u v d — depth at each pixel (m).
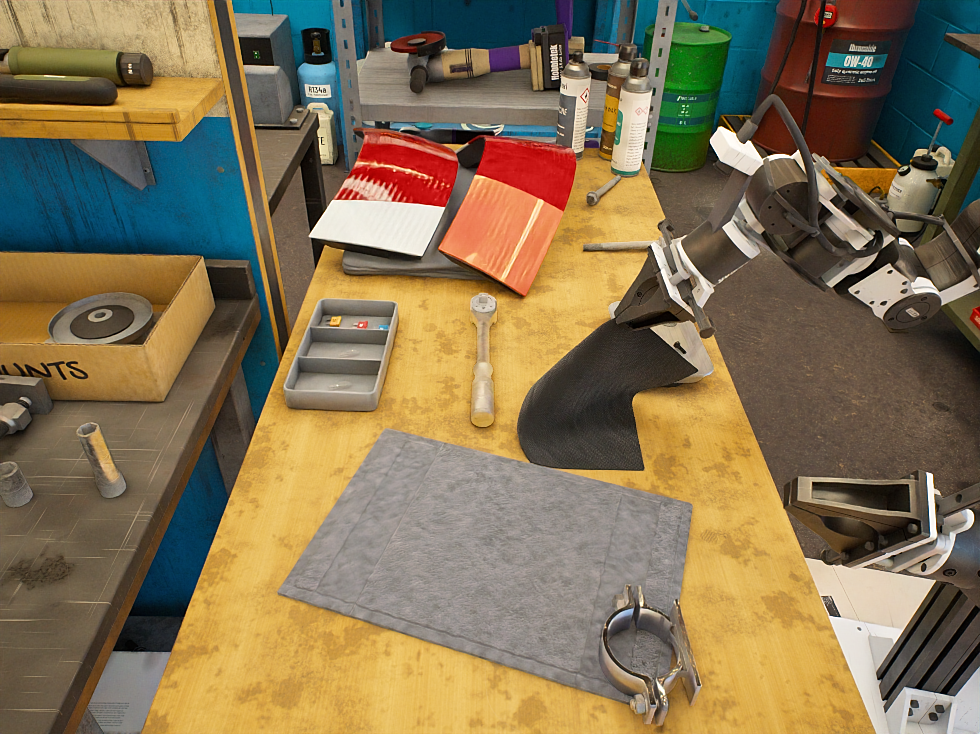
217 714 0.577
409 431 0.839
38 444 0.737
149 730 0.566
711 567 0.700
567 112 1.422
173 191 0.909
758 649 0.634
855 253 0.686
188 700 0.585
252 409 1.132
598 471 0.797
